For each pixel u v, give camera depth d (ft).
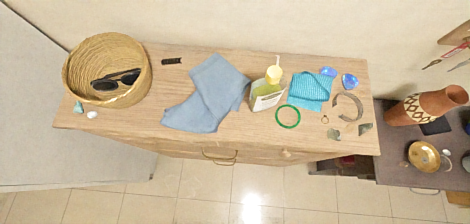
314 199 4.652
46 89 1.961
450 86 1.838
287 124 1.631
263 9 1.464
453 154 2.402
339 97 1.713
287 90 1.729
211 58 1.814
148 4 1.511
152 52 1.837
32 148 1.873
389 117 2.415
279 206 4.596
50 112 2.023
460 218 4.557
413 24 1.480
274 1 1.391
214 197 4.642
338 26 1.560
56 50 2.032
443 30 1.510
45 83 1.946
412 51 1.766
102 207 4.548
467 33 1.458
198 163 4.882
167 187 4.700
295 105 1.668
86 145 2.548
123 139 2.245
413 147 2.403
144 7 1.542
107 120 1.625
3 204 4.514
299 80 1.696
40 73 1.890
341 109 1.678
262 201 4.626
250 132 1.606
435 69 1.993
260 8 1.458
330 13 1.448
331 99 1.706
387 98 2.723
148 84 1.615
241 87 1.657
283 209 4.576
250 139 1.588
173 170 4.824
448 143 2.444
